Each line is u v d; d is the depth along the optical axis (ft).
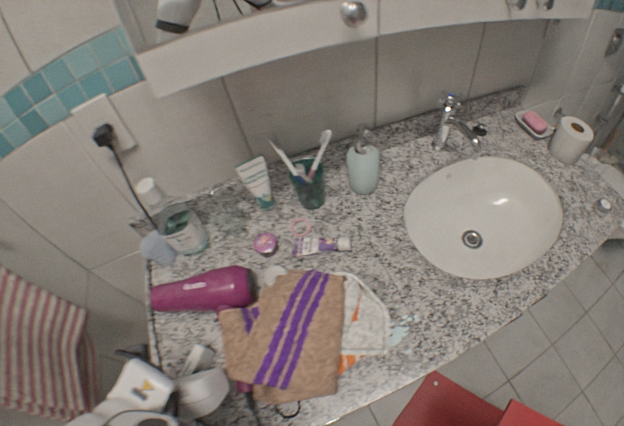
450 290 1.667
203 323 1.568
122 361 1.861
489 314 1.548
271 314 1.416
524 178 2.468
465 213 2.635
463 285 1.681
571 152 2.179
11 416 0.548
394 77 2.020
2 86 0.790
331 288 1.480
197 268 1.812
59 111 1.095
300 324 1.356
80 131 1.241
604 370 3.170
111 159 1.465
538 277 1.664
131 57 1.155
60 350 1.050
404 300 1.647
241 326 1.382
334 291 1.464
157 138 1.543
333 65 1.748
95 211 1.633
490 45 2.153
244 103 1.670
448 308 1.596
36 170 1.195
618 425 2.506
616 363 3.185
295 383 1.210
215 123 1.672
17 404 0.578
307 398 1.246
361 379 1.368
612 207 1.962
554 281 1.631
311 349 1.285
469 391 3.351
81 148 1.306
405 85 2.119
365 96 2.040
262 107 1.747
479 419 3.071
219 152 1.835
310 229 1.994
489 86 2.540
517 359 3.580
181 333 1.518
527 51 2.393
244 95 1.632
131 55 1.150
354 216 2.050
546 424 1.347
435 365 1.391
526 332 3.826
